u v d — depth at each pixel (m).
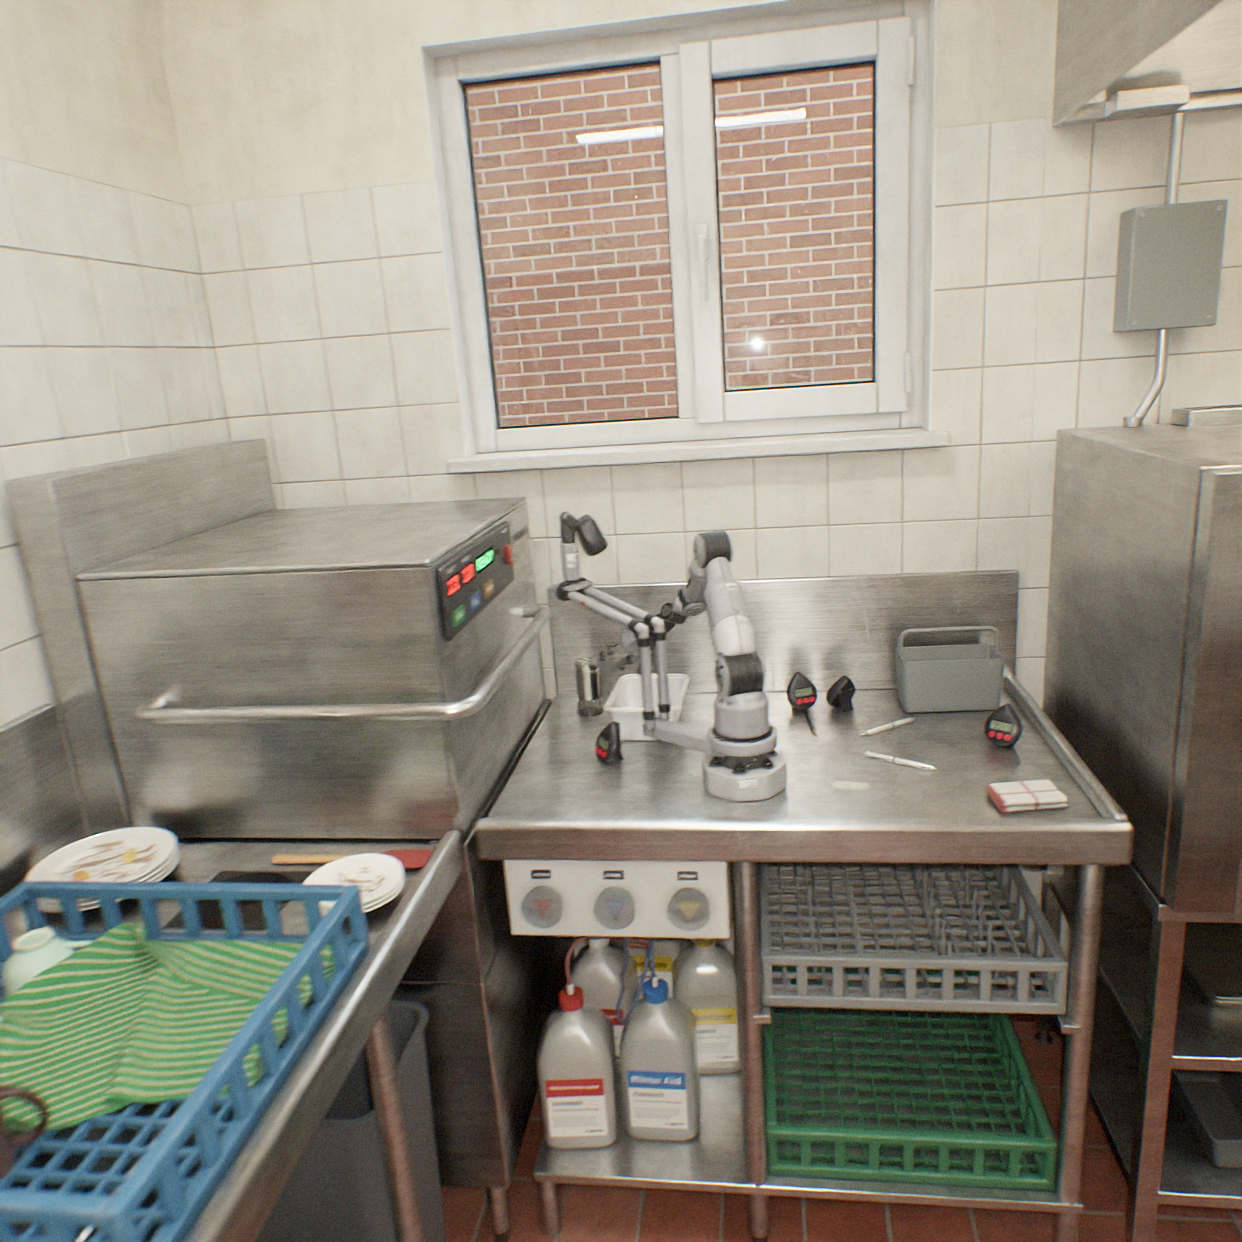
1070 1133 1.591
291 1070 1.051
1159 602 1.424
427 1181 1.616
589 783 1.723
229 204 2.009
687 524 2.063
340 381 2.081
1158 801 1.450
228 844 1.591
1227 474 1.238
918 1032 2.046
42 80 1.609
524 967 1.880
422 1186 1.592
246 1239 0.872
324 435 2.119
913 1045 2.019
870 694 2.059
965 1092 1.864
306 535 1.721
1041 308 1.852
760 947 1.636
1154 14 1.309
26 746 1.501
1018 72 1.749
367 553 1.502
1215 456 1.366
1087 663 1.748
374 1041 1.296
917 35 1.819
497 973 1.694
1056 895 2.022
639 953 2.117
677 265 1.992
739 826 1.476
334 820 1.564
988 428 1.925
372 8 1.868
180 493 1.793
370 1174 1.420
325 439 2.122
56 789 1.561
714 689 2.134
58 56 1.648
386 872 1.404
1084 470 1.732
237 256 2.037
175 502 1.777
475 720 1.622
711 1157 1.775
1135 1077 1.865
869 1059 1.967
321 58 1.906
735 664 1.589
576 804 1.645
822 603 2.047
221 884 1.268
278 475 2.162
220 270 2.050
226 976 1.204
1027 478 1.941
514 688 1.882
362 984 1.152
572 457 2.006
